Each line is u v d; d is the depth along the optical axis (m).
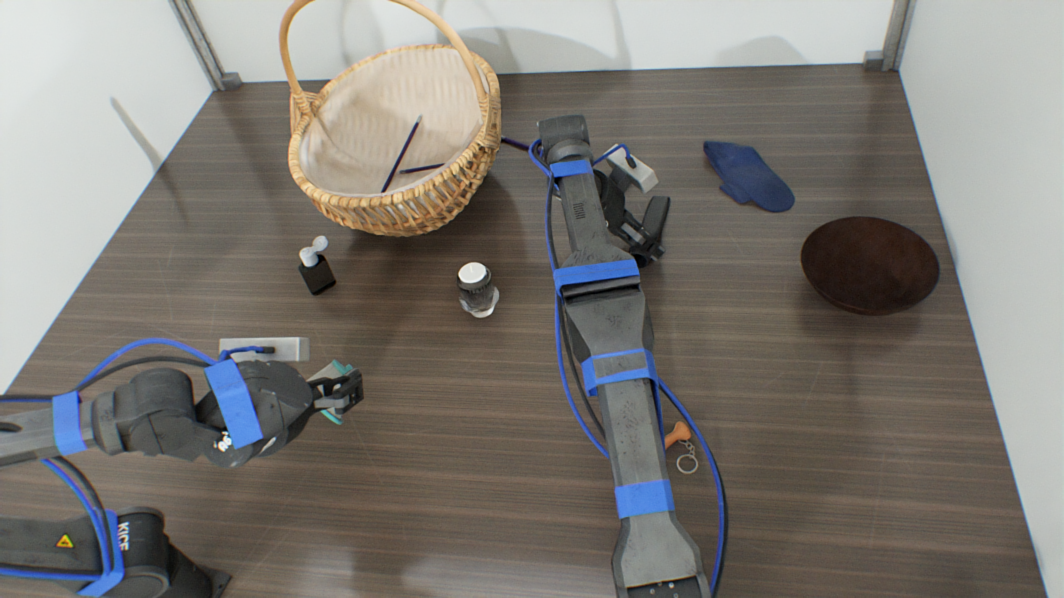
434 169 1.367
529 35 1.496
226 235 1.344
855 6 1.364
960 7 1.098
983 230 0.997
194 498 1.005
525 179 1.343
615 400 0.735
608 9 1.433
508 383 1.063
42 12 1.220
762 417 0.979
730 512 0.902
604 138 1.390
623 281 0.805
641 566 0.709
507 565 0.894
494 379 1.070
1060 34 0.800
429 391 1.071
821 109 1.368
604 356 0.746
